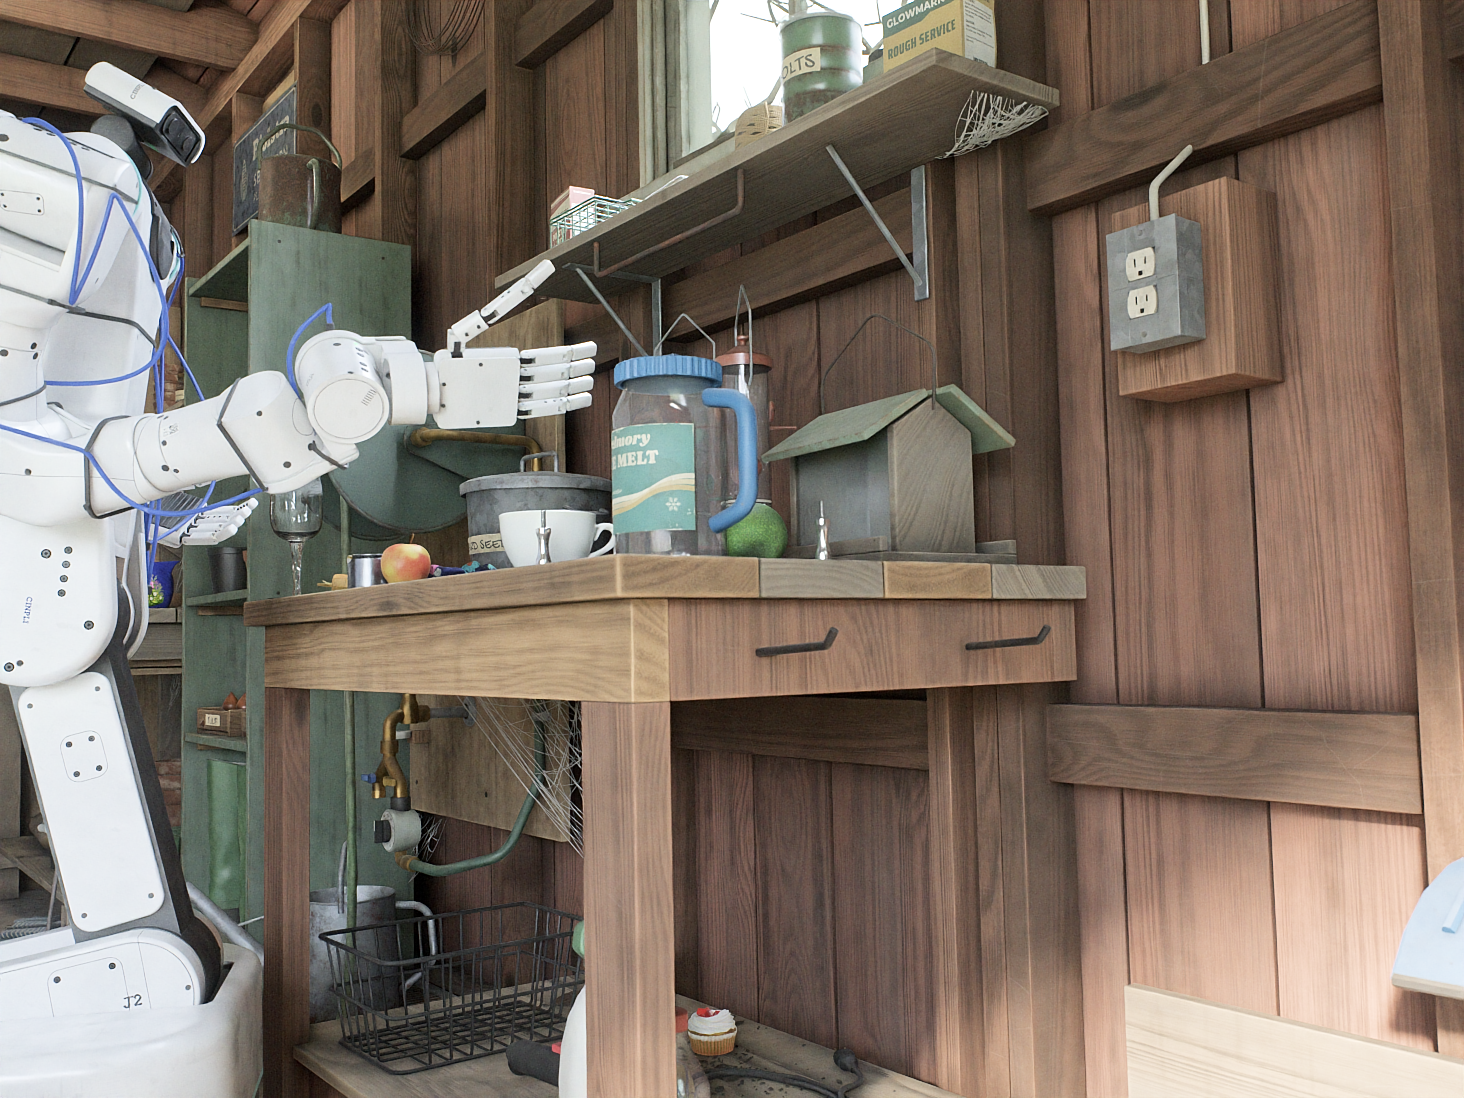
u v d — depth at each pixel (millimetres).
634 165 2240
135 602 1594
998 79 1437
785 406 2036
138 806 1429
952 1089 1597
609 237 1942
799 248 1946
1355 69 1267
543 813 2398
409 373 1298
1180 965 1451
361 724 2859
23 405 1316
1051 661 1436
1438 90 1183
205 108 4496
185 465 1284
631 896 1114
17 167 1247
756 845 2068
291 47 3905
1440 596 1146
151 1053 1252
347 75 3644
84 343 1449
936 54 1382
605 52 2508
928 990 1762
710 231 1924
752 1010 2066
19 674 1362
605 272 1935
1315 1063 1206
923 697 1783
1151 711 1434
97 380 1373
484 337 2645
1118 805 1523
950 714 1621
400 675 1528
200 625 3175
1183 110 1420
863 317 1900
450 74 3086
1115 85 1551
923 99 1471
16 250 1255
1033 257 1594
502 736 2538
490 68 2702
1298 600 1350
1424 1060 1128
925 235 1665
